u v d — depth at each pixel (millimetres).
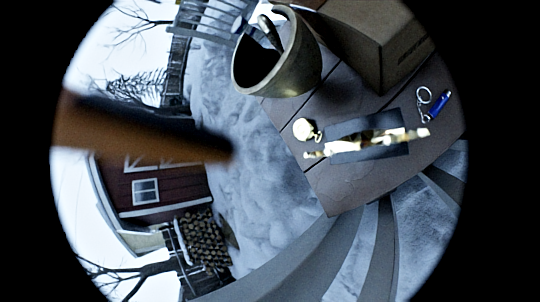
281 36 242
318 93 204
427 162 72
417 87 70
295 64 91
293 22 68
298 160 258
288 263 145
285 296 90
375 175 140
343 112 174
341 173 187
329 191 206
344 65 153
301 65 95
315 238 190
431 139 66
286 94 136
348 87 158
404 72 71
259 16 98
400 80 88
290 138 270
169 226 2812
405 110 94
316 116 215
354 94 153
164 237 2607
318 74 123
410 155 95
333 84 178
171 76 6668
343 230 207
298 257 151
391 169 119
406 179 99
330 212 203
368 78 112
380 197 136
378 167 136
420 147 81
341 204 186
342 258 159
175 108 3819
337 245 175
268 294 87
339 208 189
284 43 240
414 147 89
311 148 232
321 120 208
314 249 153
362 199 156
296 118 252
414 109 82
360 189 159
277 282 105
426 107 66
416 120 82
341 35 74
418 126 81
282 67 90
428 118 64
